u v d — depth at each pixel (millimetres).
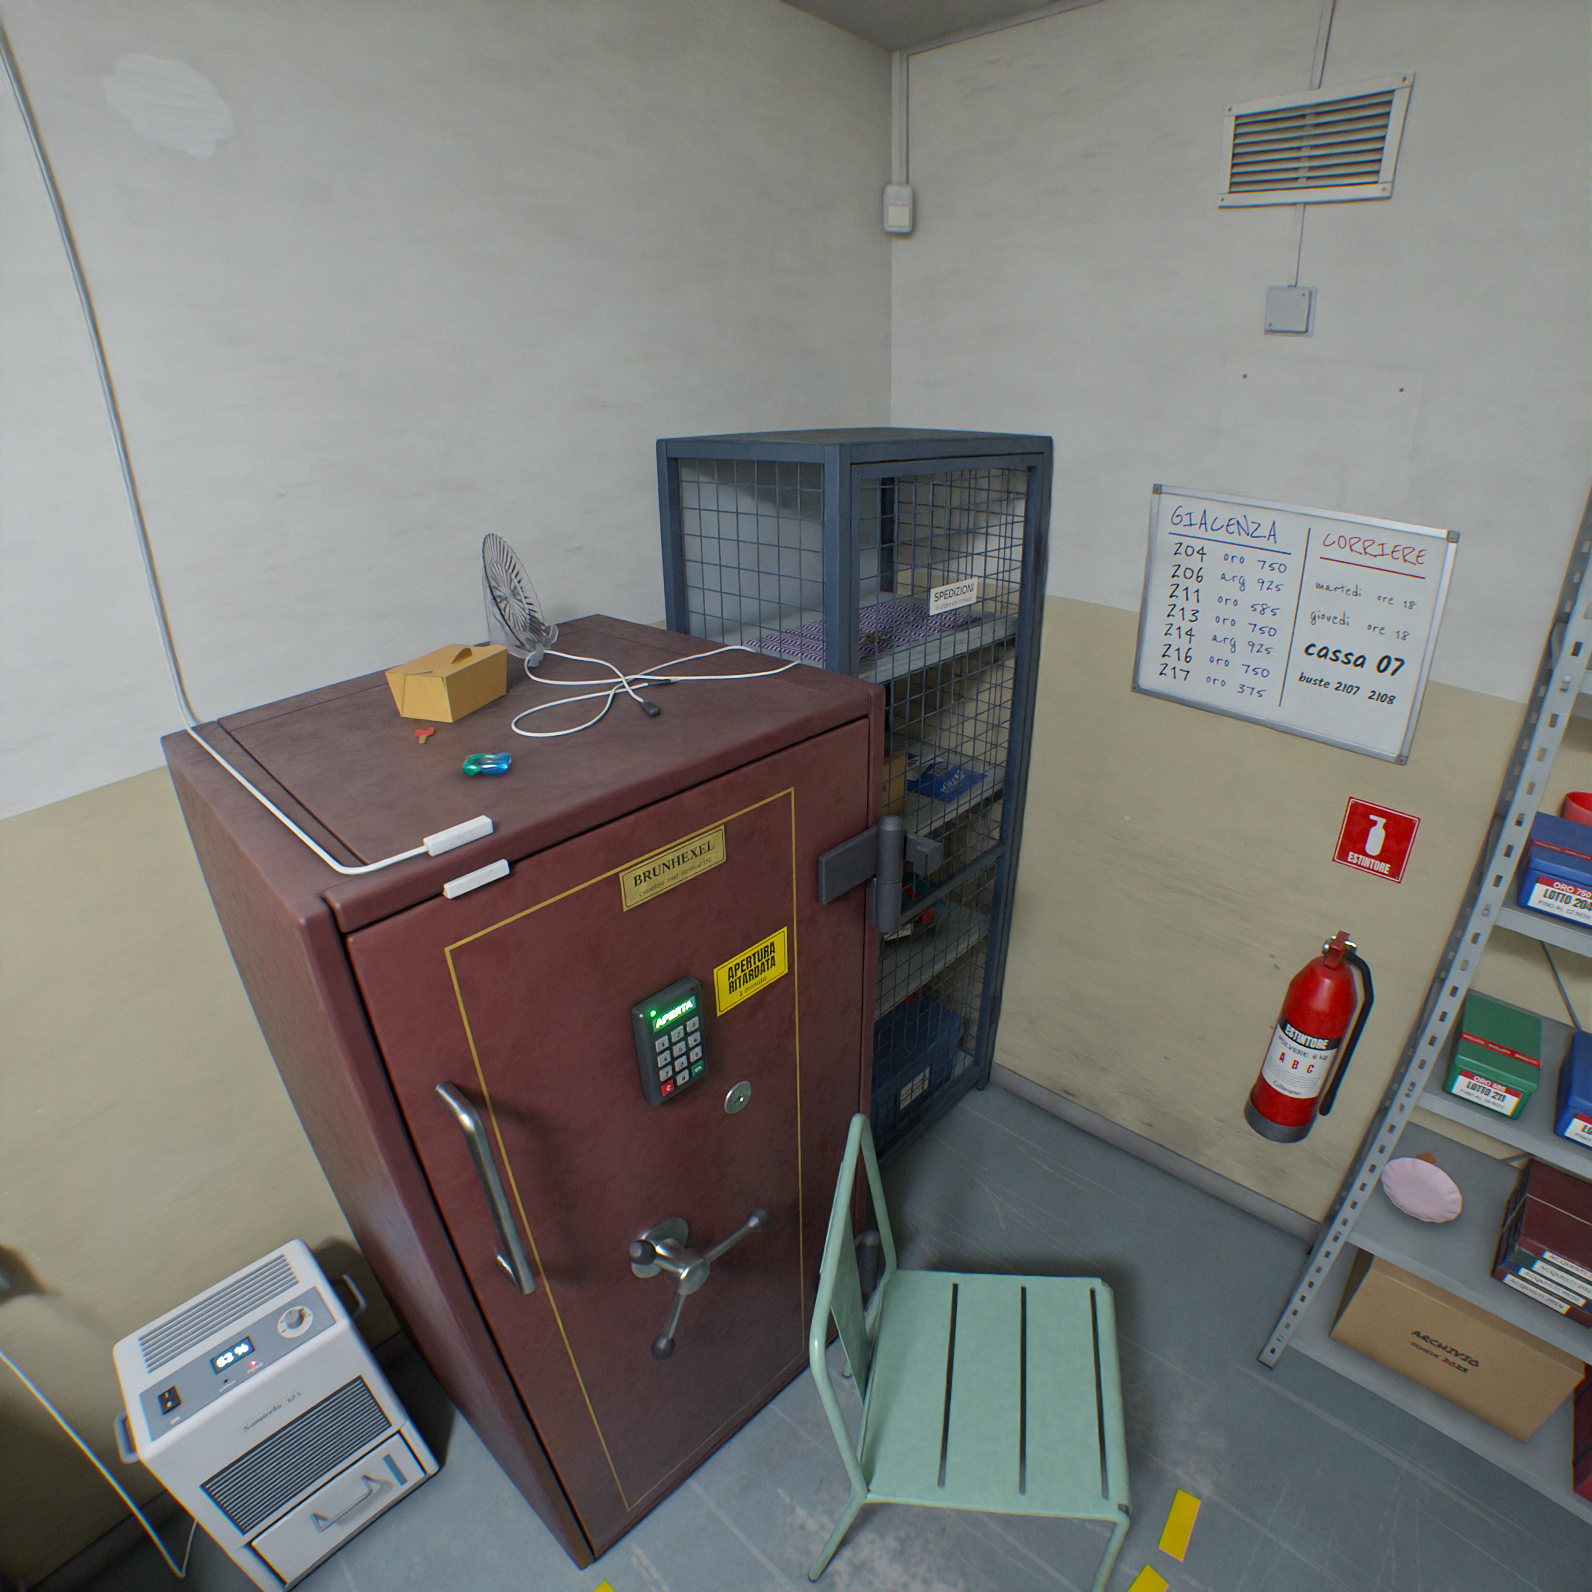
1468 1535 1330
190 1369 1125
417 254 1137
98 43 800
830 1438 1595
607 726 1046
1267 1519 1382
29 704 949
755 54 1417
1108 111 1420
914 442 1416
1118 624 1833
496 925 817
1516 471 1203
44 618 936
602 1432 1209
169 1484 1056
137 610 1019
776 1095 1272
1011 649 2044
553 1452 1130
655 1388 1281
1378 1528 1350
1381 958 1641
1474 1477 1411
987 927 2263
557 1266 1021
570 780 905
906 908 1869
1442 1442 1472
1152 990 2077
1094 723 1957
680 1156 1143
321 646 1237
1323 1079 1679
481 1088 857
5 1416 1134
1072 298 1627
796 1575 1349
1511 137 1058
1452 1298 1395
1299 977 1670
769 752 1038
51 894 1026
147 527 997
